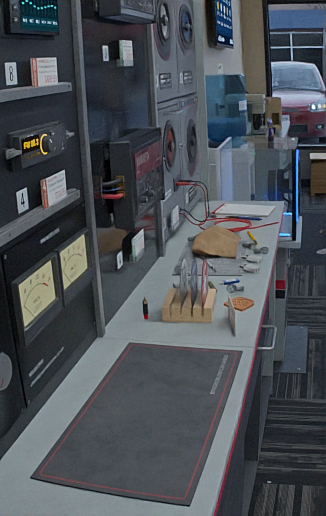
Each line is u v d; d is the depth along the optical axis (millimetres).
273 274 2399
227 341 1184
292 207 2565
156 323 1291
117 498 733
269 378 2505
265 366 2520
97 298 1211
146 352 1150
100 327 1228
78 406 971
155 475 775
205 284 1326
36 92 900
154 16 1450
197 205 2341
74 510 710
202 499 723
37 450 846
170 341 1201
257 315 1298
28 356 914
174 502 715
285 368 2759
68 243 1047
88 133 1139
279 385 2619
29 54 908
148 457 818
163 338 1216
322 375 2668
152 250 1658
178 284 1482
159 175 1506
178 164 1965
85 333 1157
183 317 1286
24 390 897
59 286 1009
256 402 1878
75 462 810
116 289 1356
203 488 746
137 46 1485
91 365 1115
